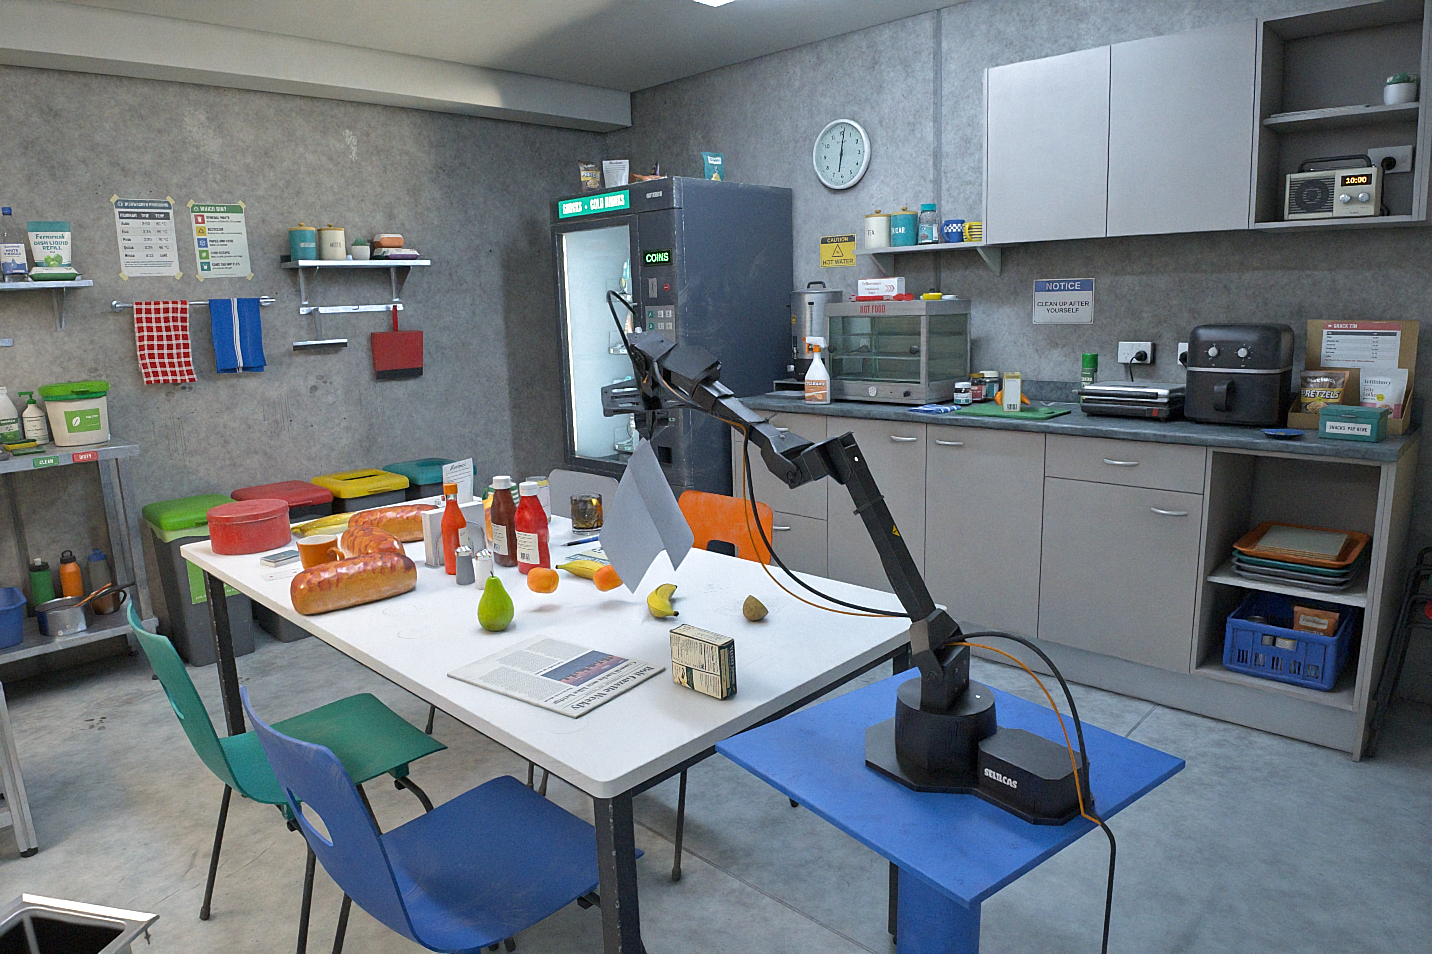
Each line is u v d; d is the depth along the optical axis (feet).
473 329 15.114
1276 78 8.883
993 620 10.460
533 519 6.441
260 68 11.483
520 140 15.347
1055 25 10.673
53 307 10.789
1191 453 8.645
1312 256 9.212
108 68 10.616
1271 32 8.608
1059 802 3.264
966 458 10.382
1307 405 8.754
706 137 14.881
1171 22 9.775
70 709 10.036
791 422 12.127
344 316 13.500
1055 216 10.107
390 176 13.763
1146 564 9.118
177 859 7.161
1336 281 9.095
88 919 5.326
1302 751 8.261
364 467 13.995
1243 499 9.609
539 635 5.299
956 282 12.166
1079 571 9.636
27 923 5.391
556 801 7.980
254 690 10.509
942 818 3.336
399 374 14.122
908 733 3.697
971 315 12.090
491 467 15.665
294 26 11.315
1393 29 8.327
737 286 13.039
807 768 3.741
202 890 6.759
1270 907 6.155
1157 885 6.485
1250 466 9.684
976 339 12.095
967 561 10.583
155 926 6.332
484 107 14.045
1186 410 9.198
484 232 15.056
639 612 5.704
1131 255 10.516
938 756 3.617
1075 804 3.332
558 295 14.061
